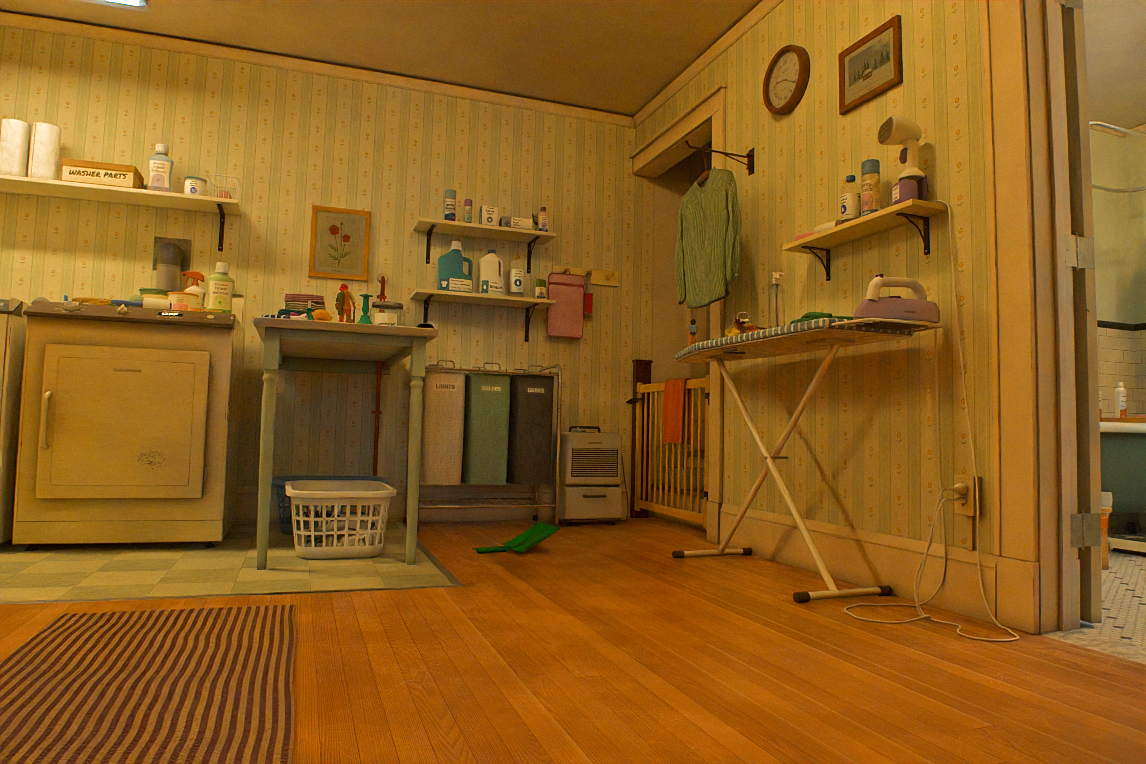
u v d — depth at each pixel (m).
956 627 1.993
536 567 2.756
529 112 4.339
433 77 4.104
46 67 3.494
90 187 3.327
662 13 3.411
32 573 2.359
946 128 2.301
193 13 3.470
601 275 4.418
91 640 1.654
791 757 1.172
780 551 2.977
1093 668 1.637
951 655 1.735
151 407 2.854
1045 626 1.933
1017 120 2.041
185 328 2.954
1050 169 2.035
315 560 2.769
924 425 2.338
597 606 2.169
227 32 3.644
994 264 2.090
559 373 3.875
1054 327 2.004
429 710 1.338
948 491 2.237
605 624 1.969
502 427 3.785
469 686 1.469
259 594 2.187
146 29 3.616
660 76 4.032
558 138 4.392
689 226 3.346
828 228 2.665
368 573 2.559
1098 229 4.382
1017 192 2.035
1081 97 2.097
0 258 3.389
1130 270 4.465
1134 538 3.328
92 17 3.503
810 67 2.961
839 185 2.770
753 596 2.344
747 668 1.621
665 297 4.577
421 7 3.405
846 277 2.714
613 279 4.444
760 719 1.330
